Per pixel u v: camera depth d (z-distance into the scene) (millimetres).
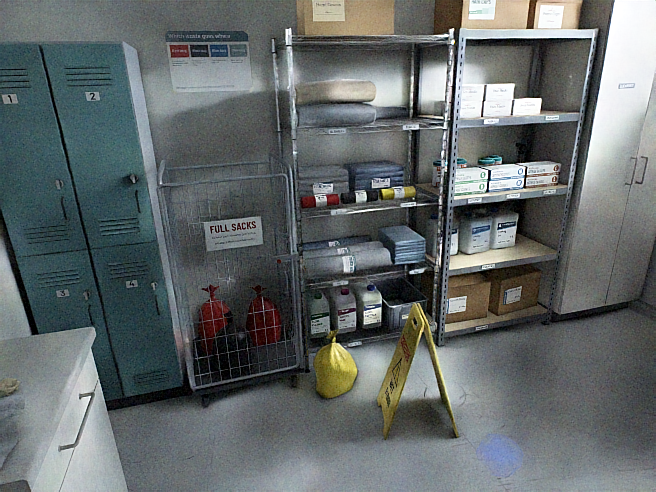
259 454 2006
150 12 2152
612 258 2879
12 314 1880
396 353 2167
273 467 1935
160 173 1911
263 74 2390
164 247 2285
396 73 2593
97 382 1414
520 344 2776
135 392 2276
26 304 2025
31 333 2038
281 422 2193
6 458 889
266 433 2126
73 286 2014
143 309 2142
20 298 1973
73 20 2077
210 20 2235
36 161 1808
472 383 2432
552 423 2132
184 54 2252
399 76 2604
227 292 2676
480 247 2834
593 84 2451
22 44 1668
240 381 2298
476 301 2842
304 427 2156
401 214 2916
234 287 2755
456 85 2231
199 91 2329
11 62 1676
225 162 2488
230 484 1859
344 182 2421
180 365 2329
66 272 1985
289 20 2338
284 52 2383
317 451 2012
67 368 1174
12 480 838
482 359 2639
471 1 2189
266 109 2455
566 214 2712
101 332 2121
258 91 2412
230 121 2423
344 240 2710
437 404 2282
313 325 2583
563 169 2732
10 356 1236
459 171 2515
